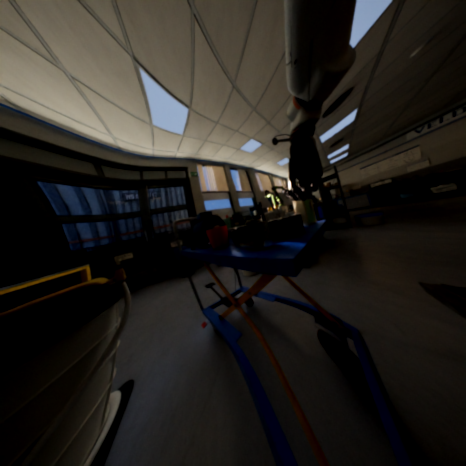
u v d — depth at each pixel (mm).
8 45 1451
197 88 1584
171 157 2851
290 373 543
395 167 5134
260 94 1834
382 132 4560
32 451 475
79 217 1848
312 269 1326
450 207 3001
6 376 446
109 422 602
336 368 551
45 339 472
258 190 4997
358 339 473
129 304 618
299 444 458
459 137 4681
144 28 1302
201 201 3295
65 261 1739
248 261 292
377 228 2214
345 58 252
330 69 244
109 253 1941
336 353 529
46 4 1286
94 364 545
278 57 1620
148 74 1457
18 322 557
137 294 1797
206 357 658
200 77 1518
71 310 554
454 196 4271
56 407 500
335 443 458
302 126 279
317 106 279
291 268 199
